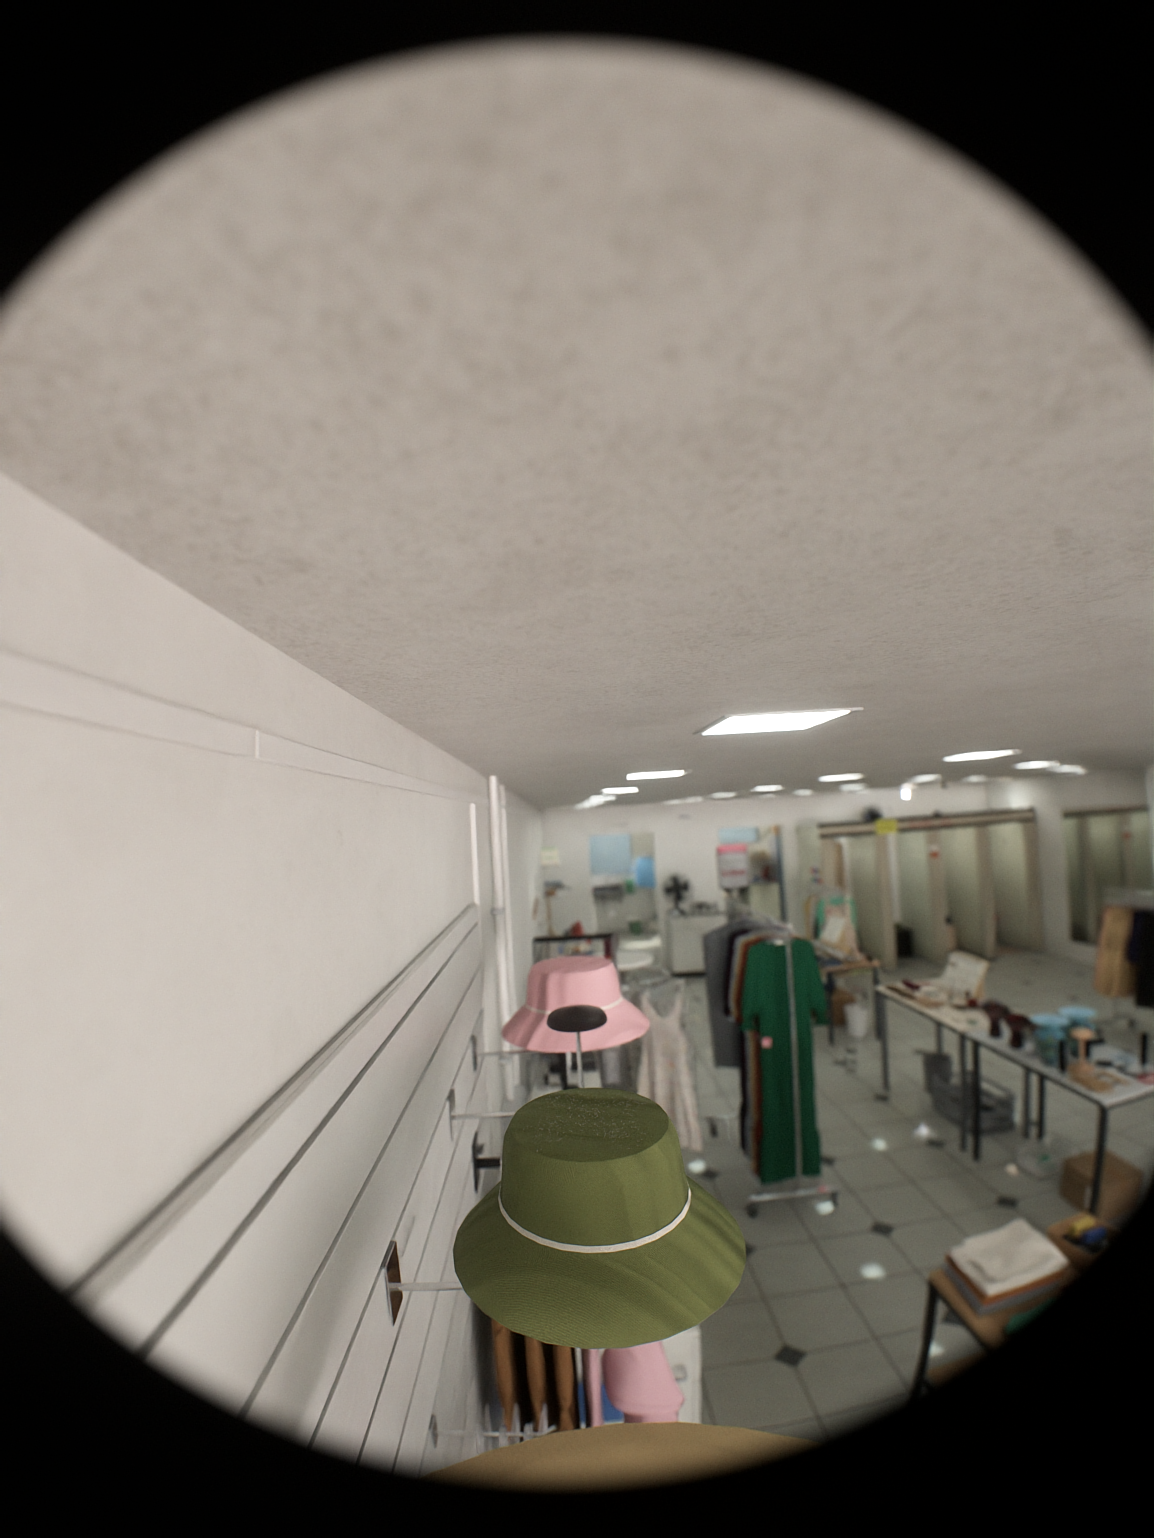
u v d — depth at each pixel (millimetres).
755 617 488
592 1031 1153
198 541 301
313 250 146
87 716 260
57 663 255
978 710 1093
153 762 325
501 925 1938
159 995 313
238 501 268
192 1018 341
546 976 1213
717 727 1109
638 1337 446
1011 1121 3971
